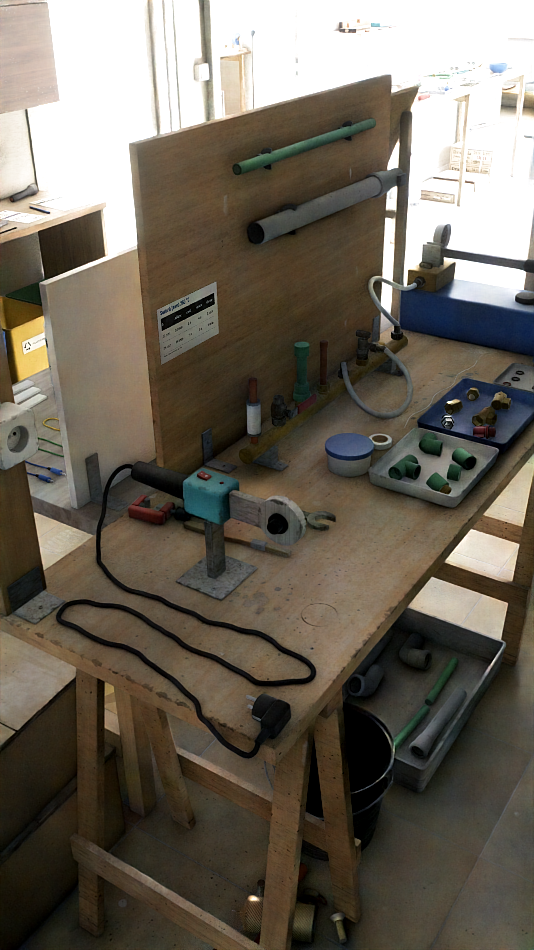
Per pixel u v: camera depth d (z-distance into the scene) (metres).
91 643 1.362
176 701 1.257
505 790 2.113
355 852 1.702
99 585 1.483
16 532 1.387
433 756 2.086
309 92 5.449
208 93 4.745
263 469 1.792
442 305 2.300
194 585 1.472
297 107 1.754
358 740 2.046
